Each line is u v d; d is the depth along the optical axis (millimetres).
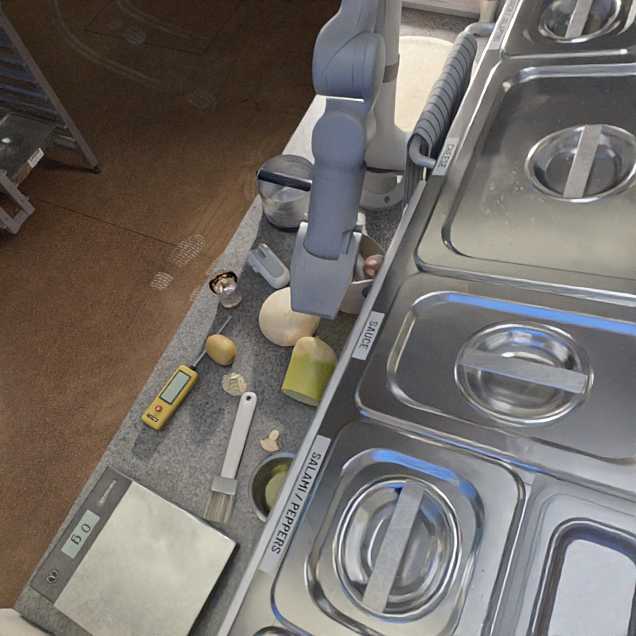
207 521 780
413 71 1145
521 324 469
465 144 598
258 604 424
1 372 1960
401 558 403
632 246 475
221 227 2147
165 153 2372
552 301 465
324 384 802
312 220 677
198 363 898
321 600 406
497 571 373
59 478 1753
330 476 450
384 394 473
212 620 721
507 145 587
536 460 402
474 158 588
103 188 2319
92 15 2913
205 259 2085
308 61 2539
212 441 834
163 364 905
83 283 2100
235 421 835
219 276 915
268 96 2461
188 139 2395
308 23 2667
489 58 674
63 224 2252
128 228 2201
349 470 450
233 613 441
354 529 433
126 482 790
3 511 1725
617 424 404
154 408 851
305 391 785
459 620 366
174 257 2107
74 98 2614
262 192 996
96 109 2559
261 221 1019
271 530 467
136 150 2402
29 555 1653
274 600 414
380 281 568
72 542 760
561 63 614
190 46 2693
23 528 1692
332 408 492
